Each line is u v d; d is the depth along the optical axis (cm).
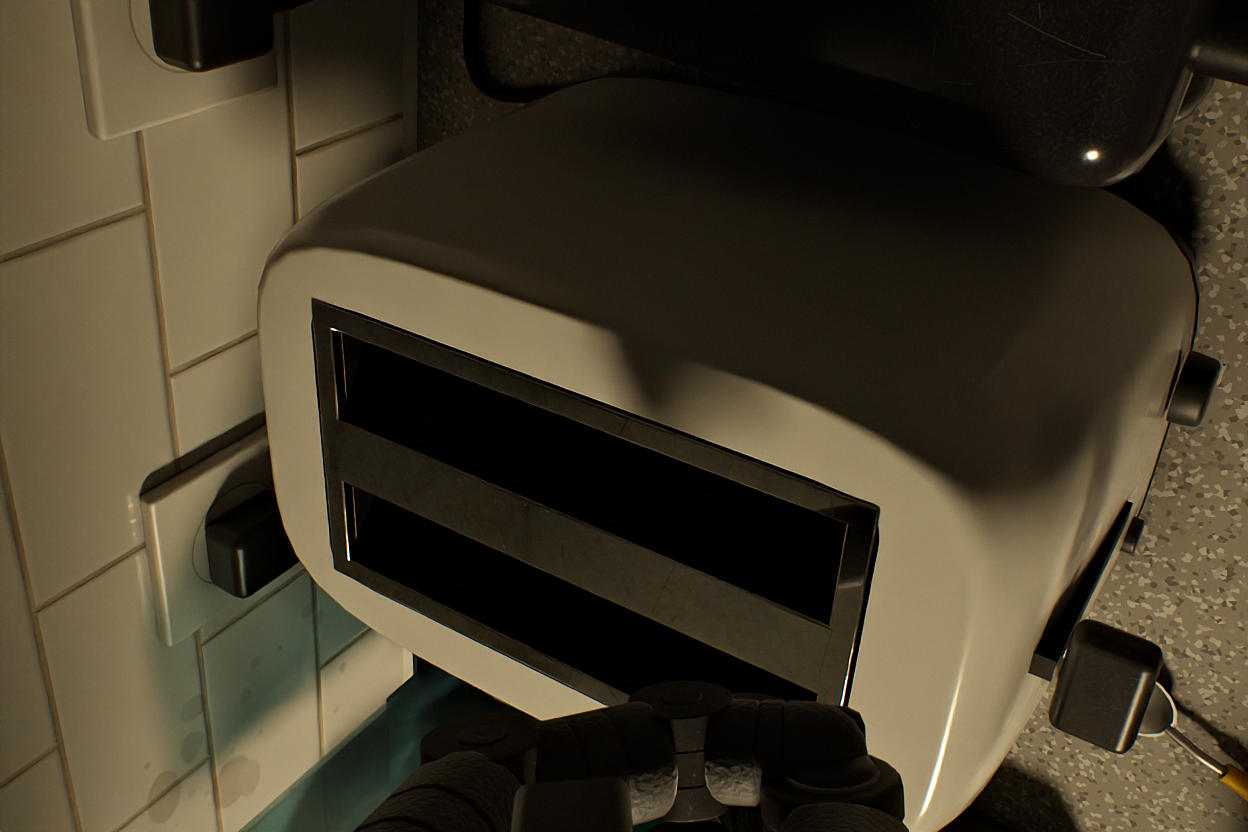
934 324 31.8
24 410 45.2
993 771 34.7
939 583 29.5
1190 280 40.1
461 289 34.0
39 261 43.5
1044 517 29.7
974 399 29.8
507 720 23.9
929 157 41.5
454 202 37.0
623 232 35.3
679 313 31.8
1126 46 29.2
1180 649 48.0
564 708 39.1
